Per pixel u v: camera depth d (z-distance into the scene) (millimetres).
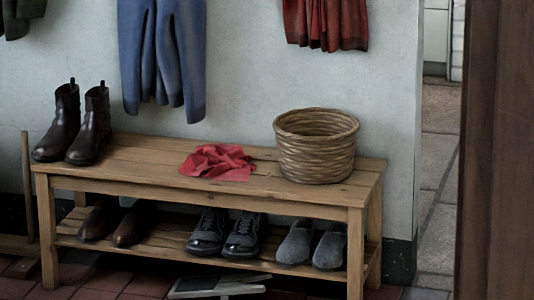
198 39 4614
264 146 4701
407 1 4391
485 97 1553
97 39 4769
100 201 4863
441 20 6587
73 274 4838
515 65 1515
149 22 4527
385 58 4479
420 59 4510
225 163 4491
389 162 4588
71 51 4816
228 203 4429
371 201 4591
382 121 4550
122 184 4525
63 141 4644
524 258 1585
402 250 4676
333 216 4331
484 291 1630
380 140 4573
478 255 1618
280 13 4537
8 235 4992
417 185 4664
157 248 4621
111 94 4825
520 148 1544
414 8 4392
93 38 4772
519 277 1594
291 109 4638
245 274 4670
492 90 1548
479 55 1540
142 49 4610
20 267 4829
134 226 4683
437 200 5380
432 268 4835
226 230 4708
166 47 4522
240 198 4410
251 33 4588
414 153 4619
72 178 4576
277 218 4779
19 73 4910
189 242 4557
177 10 4468
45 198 4622
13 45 4881
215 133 4747
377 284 4683
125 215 4725
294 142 4343
